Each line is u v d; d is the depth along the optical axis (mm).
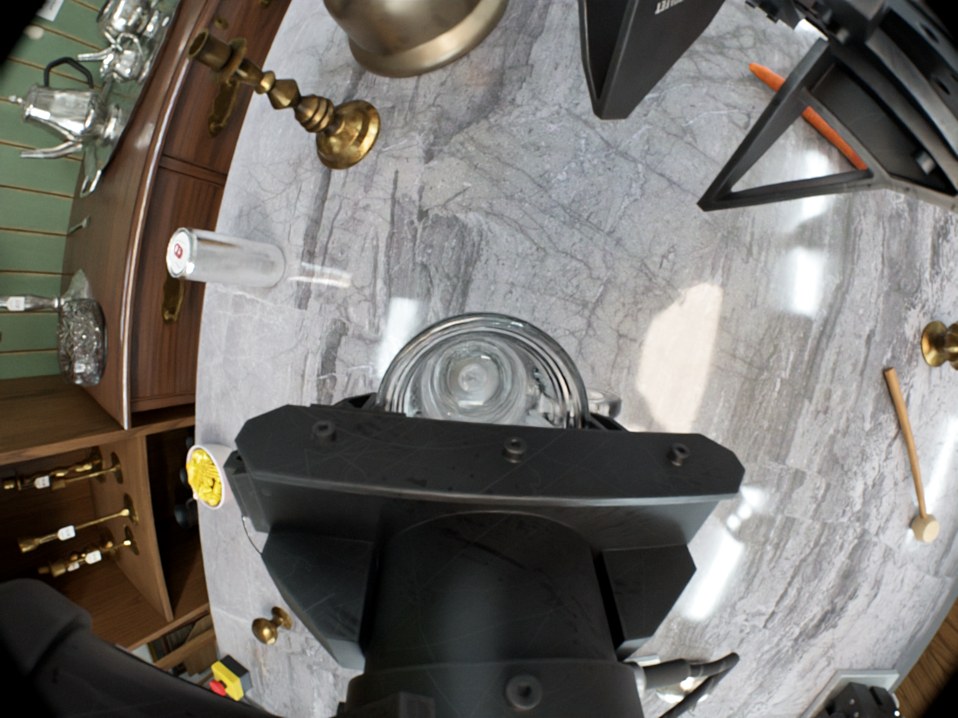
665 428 344
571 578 74
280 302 477
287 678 555
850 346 281
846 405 285
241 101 549
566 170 358
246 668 602
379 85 417
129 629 536
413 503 81
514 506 83
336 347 451
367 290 433
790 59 271
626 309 350
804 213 289
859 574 276
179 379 590
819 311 291
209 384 538
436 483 69
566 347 369
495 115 376
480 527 80
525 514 84
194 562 837
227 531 555
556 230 365
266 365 491
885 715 189
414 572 74
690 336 333
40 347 556
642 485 74
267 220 481
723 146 309
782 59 274
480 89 379
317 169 450
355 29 331
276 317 480
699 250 325
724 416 326
